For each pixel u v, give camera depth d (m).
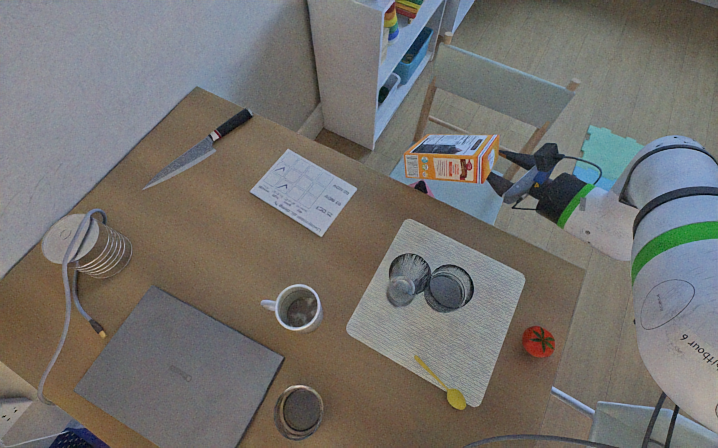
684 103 1.906
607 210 0.616
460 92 0.992
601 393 1.310
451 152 0.740
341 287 0.723
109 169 0.845
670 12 2.220
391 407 0.633
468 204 1.130
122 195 0.809
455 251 0.756
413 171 0.790
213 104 0.924
